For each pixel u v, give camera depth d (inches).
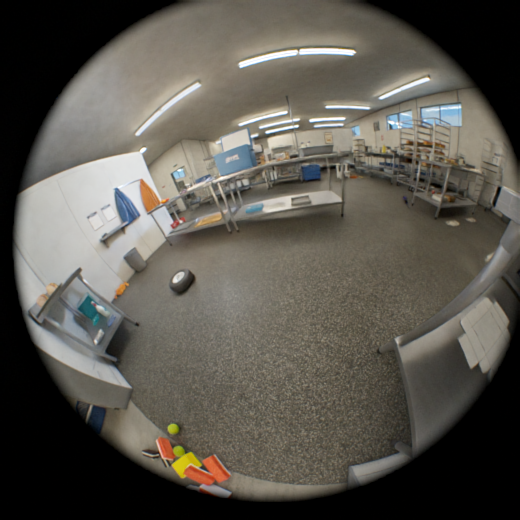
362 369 15.91
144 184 80.27
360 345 20.24
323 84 81.33
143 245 84.09
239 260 56.59
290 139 222.21
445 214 41.53
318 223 66.94
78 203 27.81
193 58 24.86
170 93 47.19
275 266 48.64
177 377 19.06
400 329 18.66
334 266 41.51
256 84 76.21
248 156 55.13
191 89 53.26
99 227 45.28
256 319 32.73
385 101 91.66
